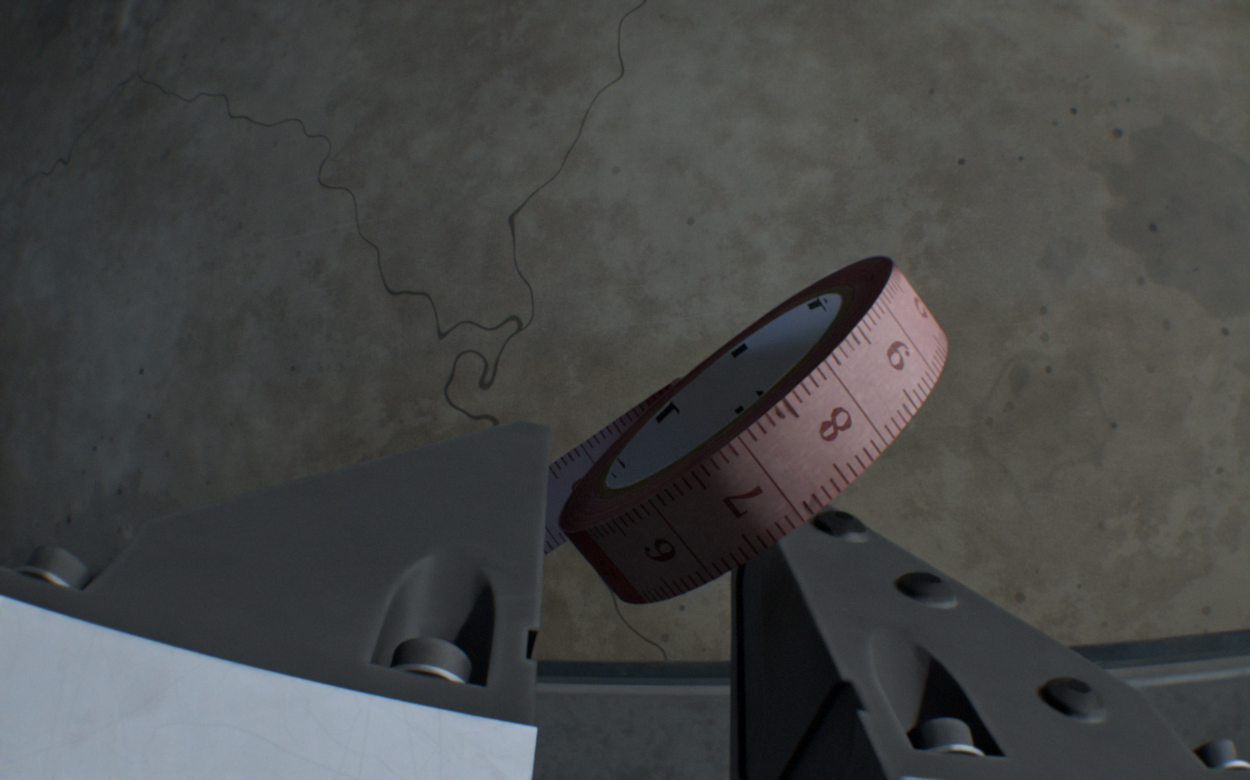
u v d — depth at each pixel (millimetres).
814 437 88
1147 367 1137
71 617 58
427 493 94
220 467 1624
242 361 1634
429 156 1547
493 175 1499
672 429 124
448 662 66
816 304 115
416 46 1589
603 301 1408
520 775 56
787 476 88
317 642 65
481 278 1483
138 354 1736
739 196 1356
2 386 1899
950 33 1276
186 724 53
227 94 1741
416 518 88
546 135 1476
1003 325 1210
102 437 1749
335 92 1639
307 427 1565
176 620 62
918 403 92
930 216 1260
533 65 1501
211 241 1700
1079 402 1164
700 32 1408
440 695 62
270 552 75
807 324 118
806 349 120
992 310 1217
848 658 80
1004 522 1181
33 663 52
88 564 1728
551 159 1467
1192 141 1140
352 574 75
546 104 1483
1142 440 1130
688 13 1419
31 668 52
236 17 1767
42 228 1912
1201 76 1142
